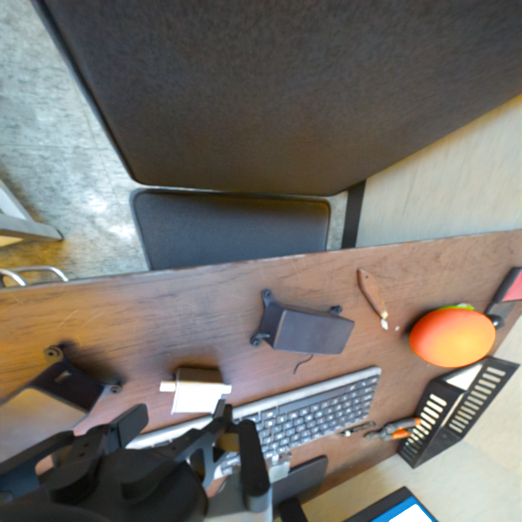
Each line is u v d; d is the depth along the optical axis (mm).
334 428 359
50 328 154
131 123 178
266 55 128
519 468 577
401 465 639
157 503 68
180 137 197
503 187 477
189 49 120
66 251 638
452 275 311
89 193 596
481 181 508
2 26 432
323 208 447
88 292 152
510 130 448
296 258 202
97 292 154
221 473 299
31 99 487
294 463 419
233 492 78
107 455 95
